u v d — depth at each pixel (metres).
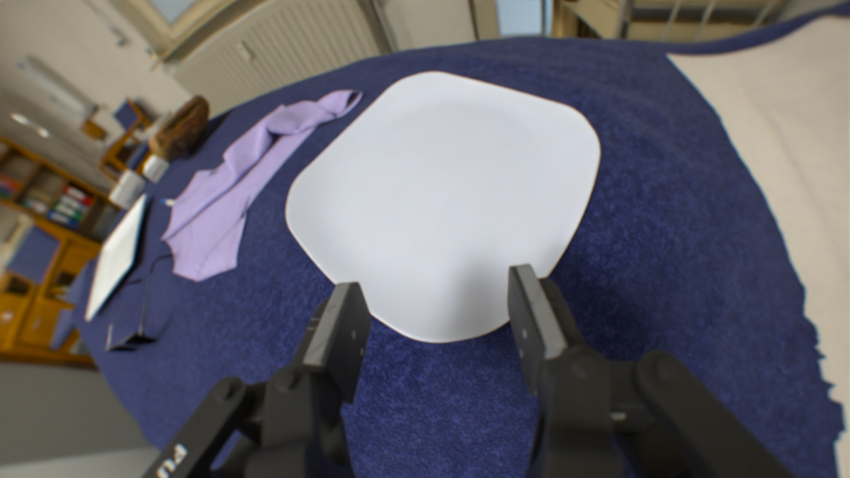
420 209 0.229
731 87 0.189
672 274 0.151
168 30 1.076
